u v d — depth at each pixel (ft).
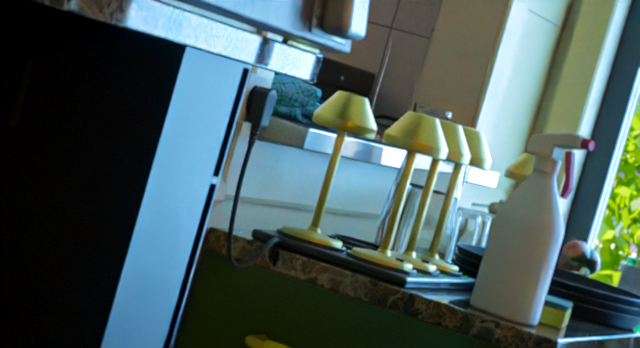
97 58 5.399
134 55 5.357
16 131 5.479
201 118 5.507
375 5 13.086
